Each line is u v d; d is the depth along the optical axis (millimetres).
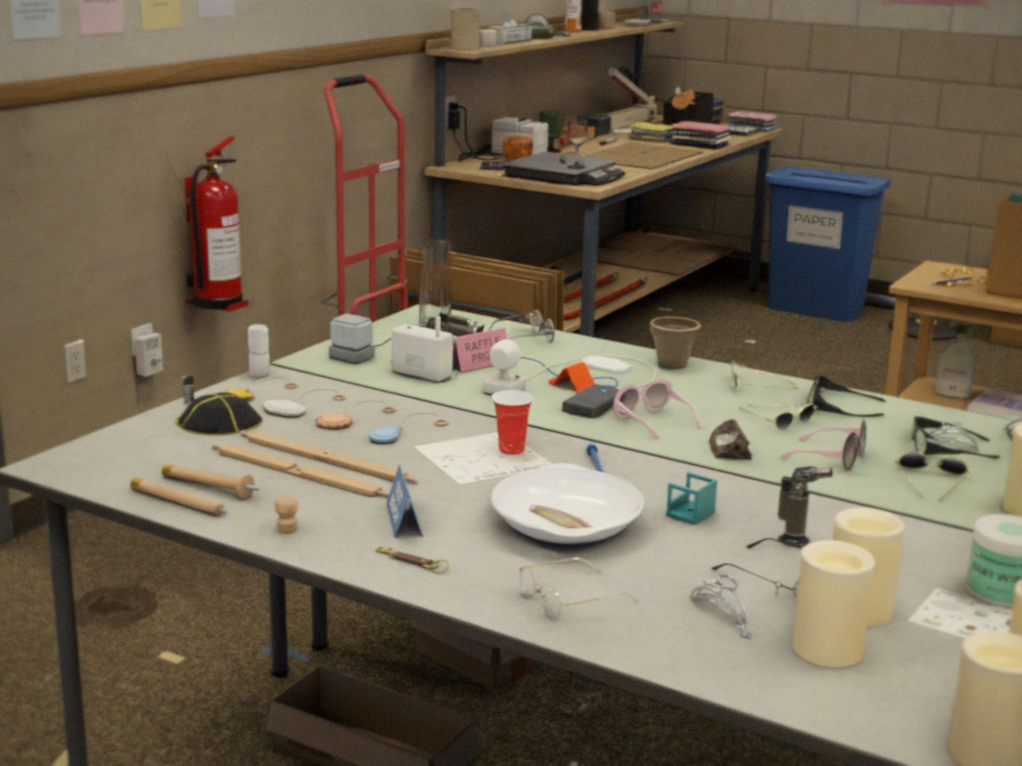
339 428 2821
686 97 6190
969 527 2447
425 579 2214
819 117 6475
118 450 2685
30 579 3763
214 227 4254
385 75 5087
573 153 5734
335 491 2527
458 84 5503
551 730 3144
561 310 5069
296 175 4765
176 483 2544
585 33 5944
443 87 5302
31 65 3746
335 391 3027
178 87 4219
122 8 3975
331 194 4948
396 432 2775
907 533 2418
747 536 2391
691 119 6108
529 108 6002
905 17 6156
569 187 5073
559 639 2046
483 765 3013
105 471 2588
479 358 3188
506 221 6017
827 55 6377
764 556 2320
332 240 5003
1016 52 5960
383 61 5061
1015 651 1775
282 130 4660
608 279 5975
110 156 4041
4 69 3675
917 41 6157
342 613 3626
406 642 3494
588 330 5236
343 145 4954
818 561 2017
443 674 3356
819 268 6205
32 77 3756
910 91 6230
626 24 6394
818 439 2827
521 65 5880
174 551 3939
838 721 1861
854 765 1811
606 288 5907
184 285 4401
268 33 4513
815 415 2957
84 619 3567
